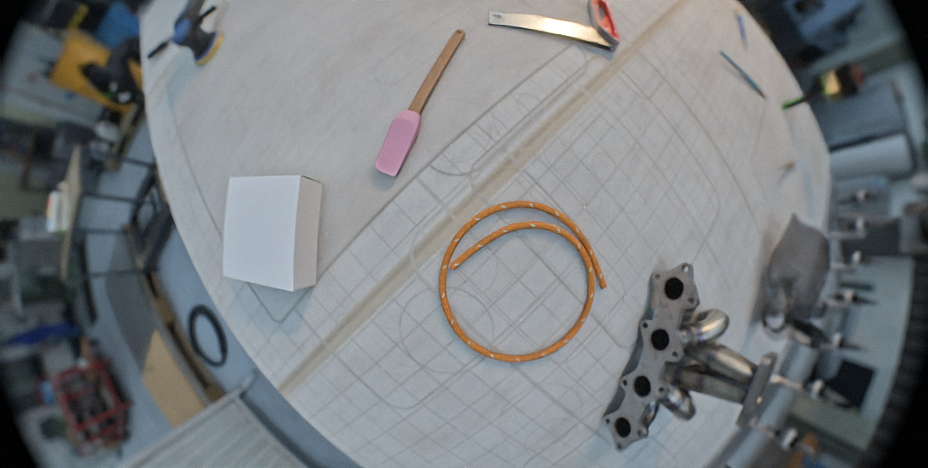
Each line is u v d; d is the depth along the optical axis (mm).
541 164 317
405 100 322
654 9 338
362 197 315
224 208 314
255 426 910
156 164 1046
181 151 321
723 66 332
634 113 322
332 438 295
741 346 298
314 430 1051
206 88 328
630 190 315
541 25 321
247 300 307
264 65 328
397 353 304
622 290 308
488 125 319
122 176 1143
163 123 326
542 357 294
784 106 321
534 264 310
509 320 306
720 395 181
